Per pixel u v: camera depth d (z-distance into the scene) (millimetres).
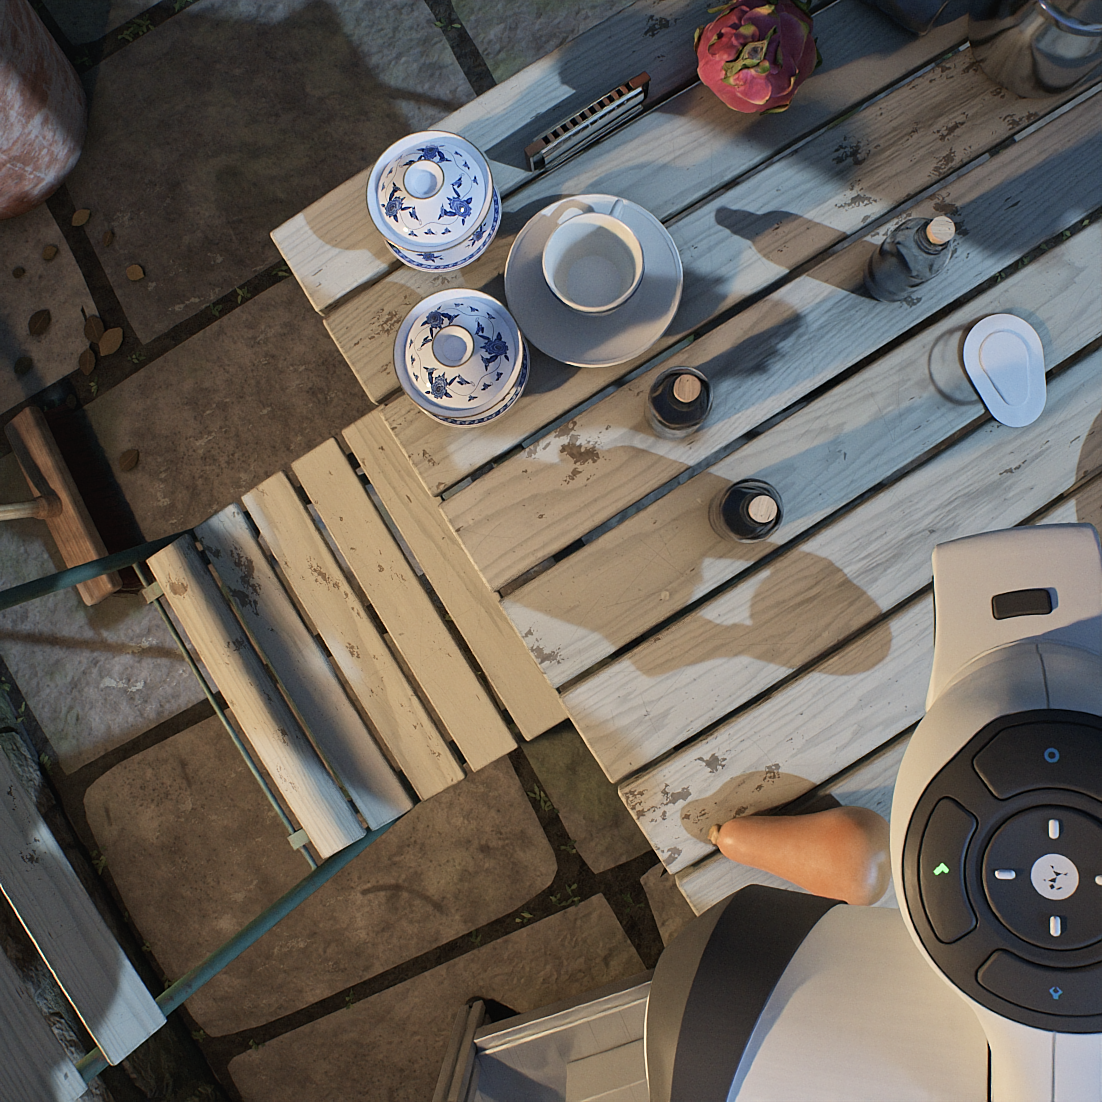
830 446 595
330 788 882
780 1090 240
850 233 595
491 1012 1341
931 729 225
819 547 597
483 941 1340
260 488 880
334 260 610
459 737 874
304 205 1336
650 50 597
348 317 610
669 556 602
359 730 879
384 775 879
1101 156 582
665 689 603
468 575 871
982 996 187
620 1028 1179
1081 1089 188
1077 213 584
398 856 1344
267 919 820
